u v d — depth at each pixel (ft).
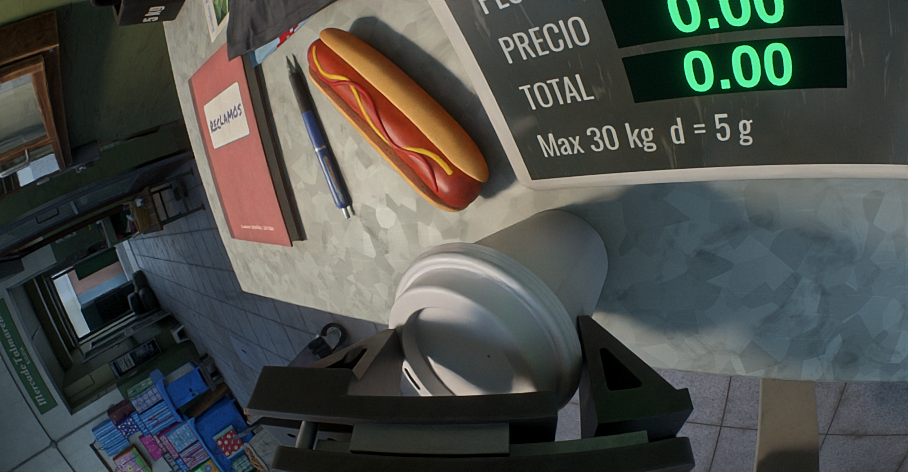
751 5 0.218
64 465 14.334
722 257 0.499
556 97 0.400
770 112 0.273
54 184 6.338
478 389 0.480
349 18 0.764
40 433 13.549
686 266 0.544
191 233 12.128
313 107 0.955
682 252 0.541
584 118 0.401
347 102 0.734
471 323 0.428
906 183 0.258
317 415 0.323
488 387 0.462
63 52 1.745
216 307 13.530
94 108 3.110
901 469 1.658
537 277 0.416
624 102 0.361
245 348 13.002
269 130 1.118
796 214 0.400
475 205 0.766
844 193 0.338
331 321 7.556
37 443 13.252
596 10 0.306
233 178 1.307
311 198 1.118
